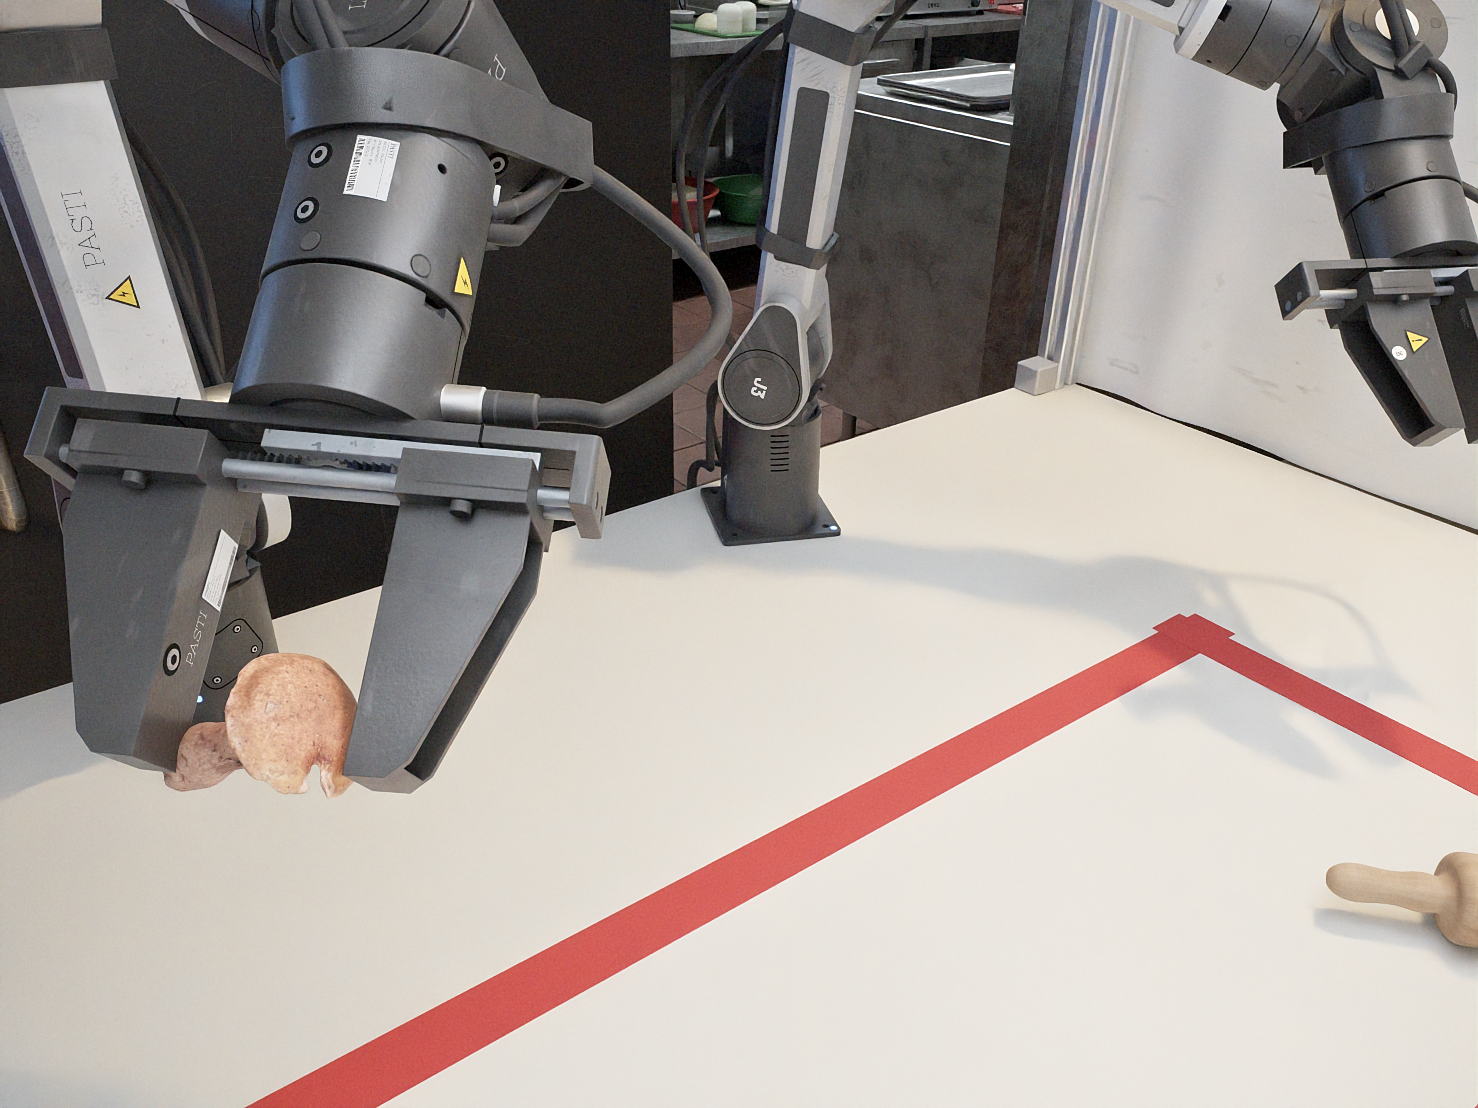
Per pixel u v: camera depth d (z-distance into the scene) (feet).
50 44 1.752
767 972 1.766
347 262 1.060
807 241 2.565
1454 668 2.504
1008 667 2.463
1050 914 1.879
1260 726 2.313
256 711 0.942
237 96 3.898
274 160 4.050
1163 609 2.676
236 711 0.940
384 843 1.978
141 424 1.035
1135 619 2.636
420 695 0.976
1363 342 2.095
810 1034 1.674
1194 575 2.811
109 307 1.884
